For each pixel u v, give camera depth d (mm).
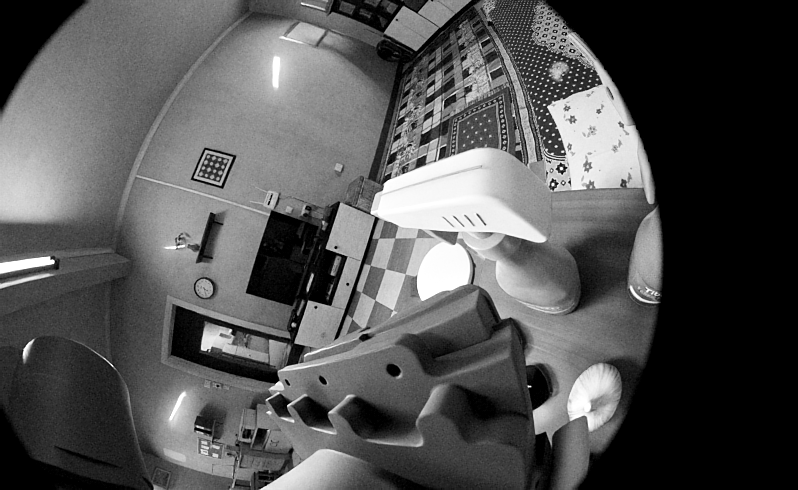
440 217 78
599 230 63
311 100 2285
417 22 1318
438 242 1234
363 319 1875
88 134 879
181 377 2256
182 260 2163
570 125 139
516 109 613
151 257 2063
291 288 2270
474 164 53
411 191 86
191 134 2012
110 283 1915
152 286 2093
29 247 535
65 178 816
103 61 498
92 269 1251
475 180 52
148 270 2065
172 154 1988
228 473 2546
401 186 95
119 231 1911
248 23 1850
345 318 2244
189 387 2290
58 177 721
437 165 71
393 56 2288
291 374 51
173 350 4066
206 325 8202
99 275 1376
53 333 850
